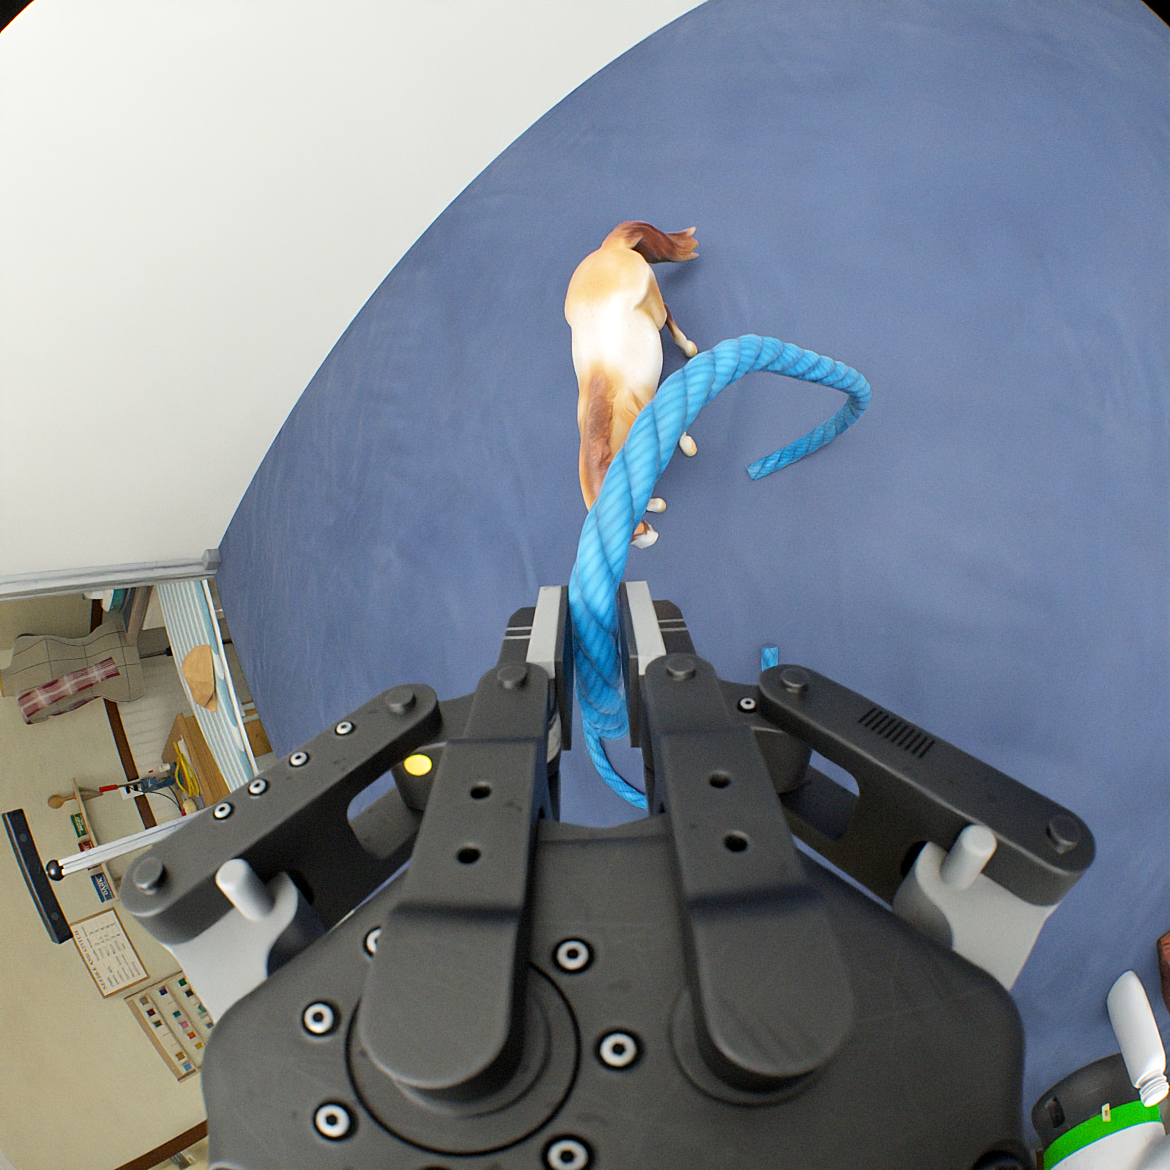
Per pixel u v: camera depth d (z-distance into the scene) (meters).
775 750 0.076
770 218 0.291
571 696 0.111
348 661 0.564
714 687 0.078
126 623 1.223
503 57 0.279
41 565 0.459
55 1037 0.645
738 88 0.274
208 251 0.315
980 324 0.237
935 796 0.052
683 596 0.362
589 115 0.340
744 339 0.128
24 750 1.146
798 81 0.250
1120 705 0.213
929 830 0.053
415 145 0.338
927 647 0.284
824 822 0.073
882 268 0.262
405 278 0.463
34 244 0.174
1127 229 0.154
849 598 0.307
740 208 0.300
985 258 0.224
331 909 0.062
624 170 0.336
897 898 0.053
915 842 0.058
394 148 0.330
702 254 0.320
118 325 0.309
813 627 0.320
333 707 0.594
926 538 0.278
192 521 0.639
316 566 0.578
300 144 0.275
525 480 0.415
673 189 0.320
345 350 0.519
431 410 0.459
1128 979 0.177
